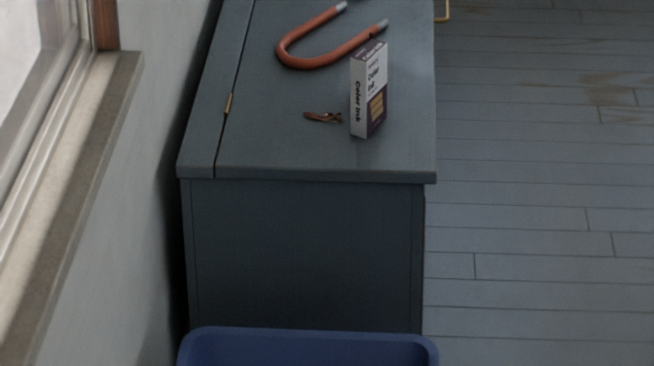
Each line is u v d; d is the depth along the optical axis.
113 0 1.611
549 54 3.268
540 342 2.332
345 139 1.961
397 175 1.888
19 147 1.366
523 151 2.881
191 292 2.017
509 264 2.531
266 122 2.008
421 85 2.098
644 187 2.749
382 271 1.972
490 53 3.277
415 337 1.793
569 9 3.484
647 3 3.510
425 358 1.778
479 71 3.198
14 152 1.323
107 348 1.626
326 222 1.943
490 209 2.692
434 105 2.044
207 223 1.961
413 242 1.945
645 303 2.418
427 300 2.442
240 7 2.358
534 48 3.296
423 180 1.888
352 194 1.919
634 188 2.747
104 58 1.638
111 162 1.624
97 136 1.477
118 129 1.513
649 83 3.133
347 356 1.802
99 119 1.509
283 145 1.950
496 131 2.956
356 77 1.926
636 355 2.295
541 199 2.720
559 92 3.103
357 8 2.343
